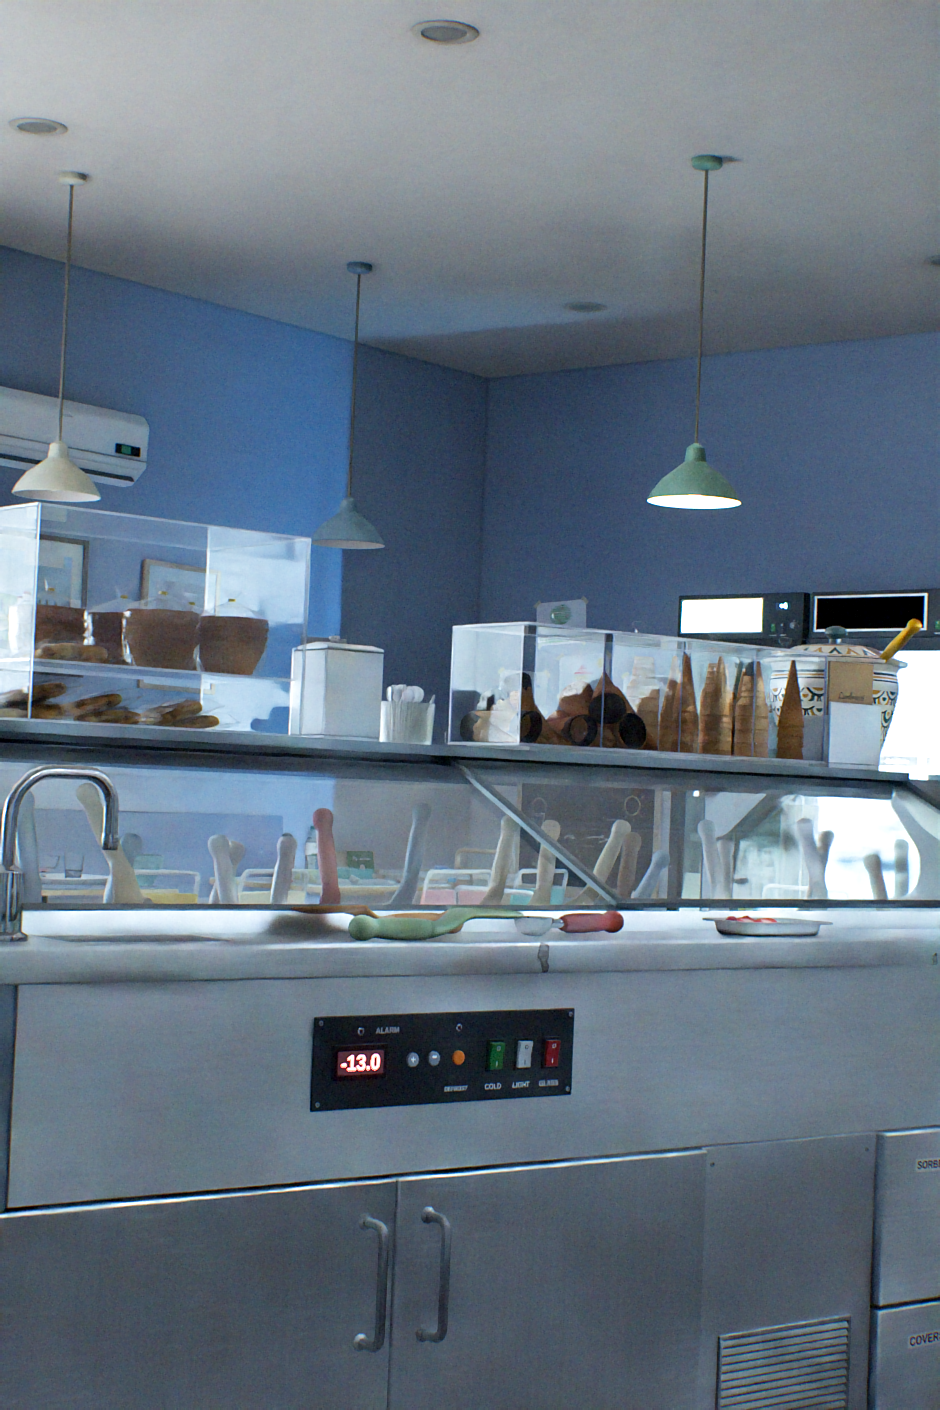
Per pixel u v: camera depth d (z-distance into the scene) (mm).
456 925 2762
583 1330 2858
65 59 6597
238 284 9468
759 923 3103
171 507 9674
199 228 8540
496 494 11280
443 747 3437
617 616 10775
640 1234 2919
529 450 11165
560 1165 2836
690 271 8900
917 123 6868
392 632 10803
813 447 10152
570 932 2990
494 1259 2768
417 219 8270
